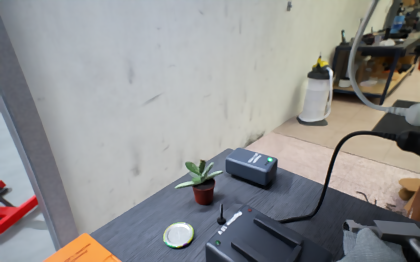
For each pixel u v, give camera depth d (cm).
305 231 48.9
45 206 124.8
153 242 47.1
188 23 160.5
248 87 235.0
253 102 249.9
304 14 277.6
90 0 116.3
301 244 39.1
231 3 185.7
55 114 117.7
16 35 101.2
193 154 200.5
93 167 138.6
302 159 241.9
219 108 209.7
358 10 409.5
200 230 49.2
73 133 125.8
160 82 156.0
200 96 187.5
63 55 113.8
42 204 128.9
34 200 187.6
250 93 240.7
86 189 139.4
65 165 127.5
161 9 143.6
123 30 130.4
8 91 96.9
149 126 158.9
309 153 251.9
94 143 135.1
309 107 310.1
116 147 145.5
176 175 191.9
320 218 51.9
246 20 204.4
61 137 122.3
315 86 297.3
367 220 51.7
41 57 108.4
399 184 207.8
